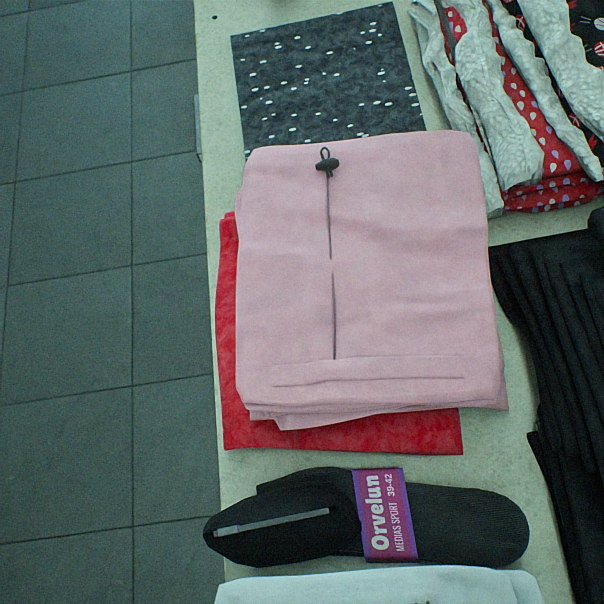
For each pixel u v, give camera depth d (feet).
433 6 3.464
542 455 2.689
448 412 2.720
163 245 6.316
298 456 2.882
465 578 1.989
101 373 5.898
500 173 2.979
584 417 2.393
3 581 5.323
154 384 5.798
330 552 2.521
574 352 2.431
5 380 5.988
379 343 2.490
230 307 2.950
